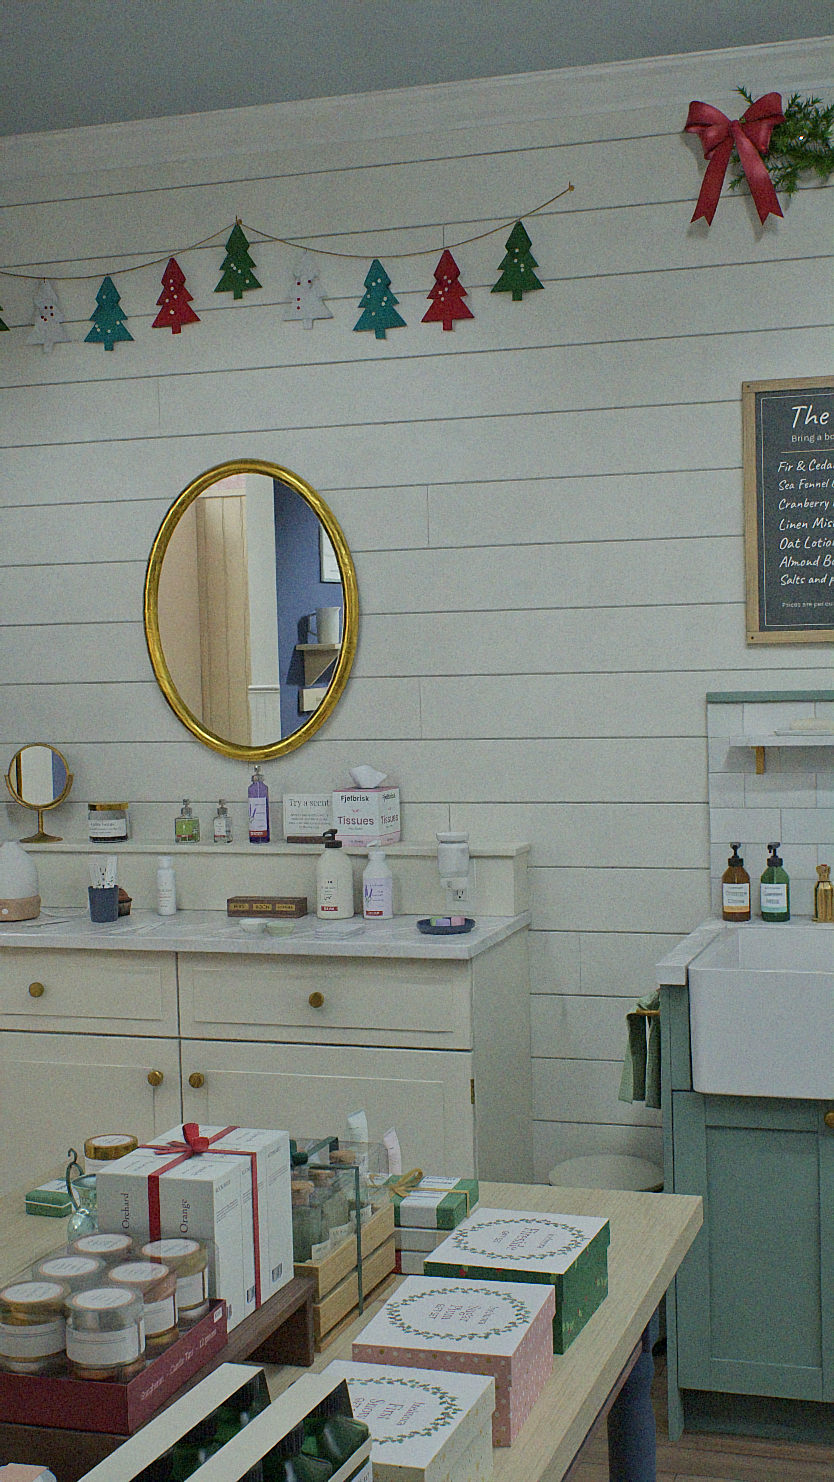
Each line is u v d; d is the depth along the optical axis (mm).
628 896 4153
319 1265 1945
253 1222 1829
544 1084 4237
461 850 4071
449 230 4193
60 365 4507
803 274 3962
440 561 4243
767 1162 3475
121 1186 1775
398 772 4302
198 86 4091
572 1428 1763
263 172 4321
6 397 4557
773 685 4030
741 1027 3429
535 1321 1795
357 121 4219
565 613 4161
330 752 4350
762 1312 3494
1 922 4238
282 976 3913
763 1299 3492
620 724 4137
